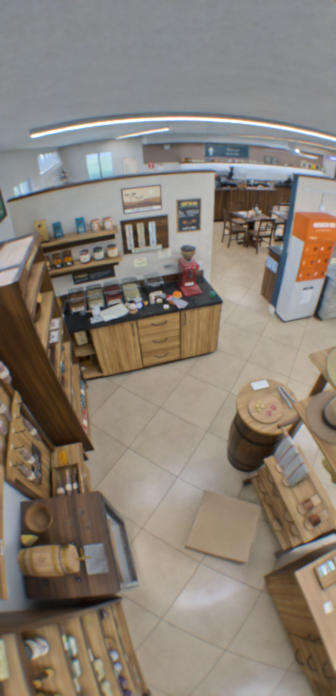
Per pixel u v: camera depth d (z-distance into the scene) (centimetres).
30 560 92.0
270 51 21.8
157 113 109.5
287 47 19.1
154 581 169.1
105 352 305.3
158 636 131.5
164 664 111.2
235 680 93.8
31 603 95.6
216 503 197.7
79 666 57.4
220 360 354.4
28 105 47.5
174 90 55.8
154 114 109.6
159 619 143.3
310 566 107.3
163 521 209.9
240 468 236.3
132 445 269.6
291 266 351.5
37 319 197.0
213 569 174.4
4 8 7.5
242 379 328.3
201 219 290.5
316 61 21.3
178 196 267.7
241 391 205.4
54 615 65.6
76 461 223.3
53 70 27.1
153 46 23.1
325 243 318.8
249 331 395.5
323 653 68.5
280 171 921.8
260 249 622.3
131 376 340.8
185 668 107.6
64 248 271.2
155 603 154.2
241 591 156.8
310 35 14.1
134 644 125.6
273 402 193.3
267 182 923.0
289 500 161.3
